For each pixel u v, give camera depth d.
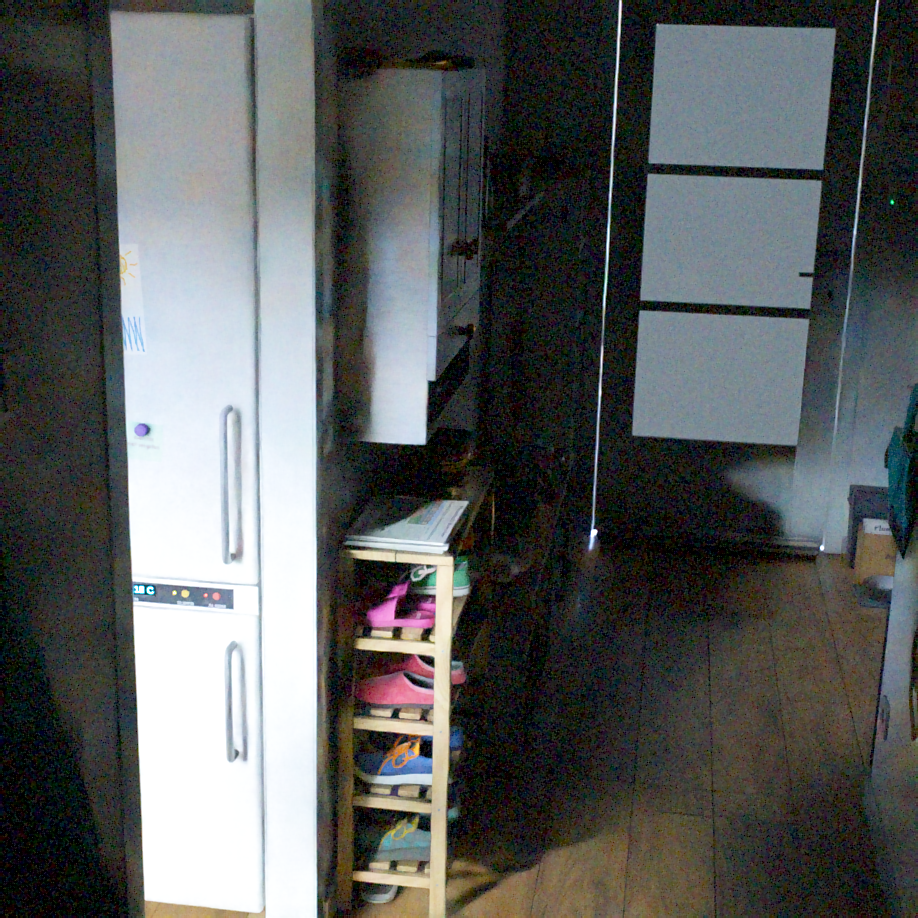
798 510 5.515
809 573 5.283
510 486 4.079
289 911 3.009
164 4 3.243
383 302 2.826
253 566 2.861
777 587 5.136
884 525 5.200
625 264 5.365
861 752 3.941
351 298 2.834
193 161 2.660
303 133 2.570
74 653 1.665
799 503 5.507
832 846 3.470
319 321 2.692
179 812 3.037
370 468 3.267
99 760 1.763
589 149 5.243
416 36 3.470
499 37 4.952
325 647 2.938
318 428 2.739
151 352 2.772
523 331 5.083
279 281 2.650
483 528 3.543
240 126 2.629
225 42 2.593
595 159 5.240
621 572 5.242
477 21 4.427
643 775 3.785
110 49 1.643
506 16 5.098
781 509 5.524
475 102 3.136
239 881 3.060
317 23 2.536
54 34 1.506
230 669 2.879
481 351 5.027
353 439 2.911
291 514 2.769
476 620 3.516
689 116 5.206
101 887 1.081
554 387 5.154
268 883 2.998
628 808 3.619
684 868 3.361
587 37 5.141
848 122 5.113
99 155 1.632
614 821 3.556
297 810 2.941
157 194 2.687
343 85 2.726
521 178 4.010
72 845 1.084
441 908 3.118
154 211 2.696
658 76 5.185
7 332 1.444
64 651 1.636
